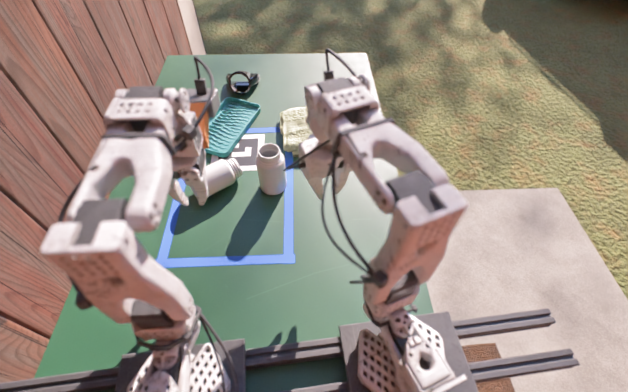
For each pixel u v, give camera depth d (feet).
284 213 1.898
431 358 1.149
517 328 1.471
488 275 4.299
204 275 1.665
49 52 1.895
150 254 1.732
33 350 1.722
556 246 4.571
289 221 1.866
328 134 1.062
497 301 4.093
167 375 1.102
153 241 1.779
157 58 3.342
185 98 1.106
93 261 0.750
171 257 1.723
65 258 0.733
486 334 1.485
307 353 1.389
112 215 0.798
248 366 1.362
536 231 4.714
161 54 3.443
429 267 1.043
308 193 1.989
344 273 1.681
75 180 2.080
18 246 1.651
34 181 1.761
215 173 1.879
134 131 1.048
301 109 2.316
